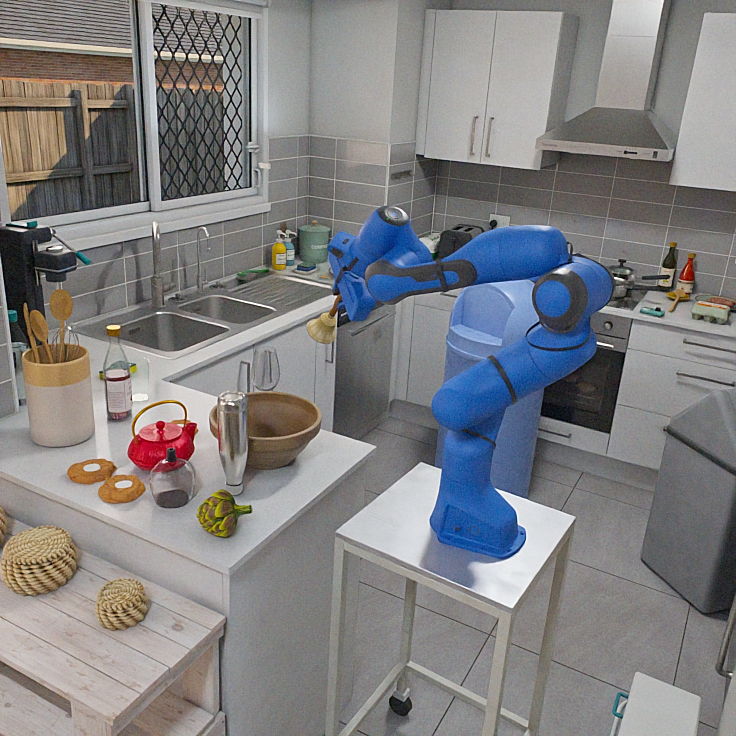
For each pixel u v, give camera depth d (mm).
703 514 2748
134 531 1620
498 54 3617
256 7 3309
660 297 3668
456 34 3687
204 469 1861
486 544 1642
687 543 2835
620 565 3061
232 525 1576
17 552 1589
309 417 1960
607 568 3036
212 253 3419
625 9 3409
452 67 3743
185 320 2974
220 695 1674
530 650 2573
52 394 1864
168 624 1535
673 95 3592
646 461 3558
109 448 1934
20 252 2270
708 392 3328
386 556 1612
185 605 1591
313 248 3884
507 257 1439
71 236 2712
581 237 3985
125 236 2911
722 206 3620
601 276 1403
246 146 3500
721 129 3256
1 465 1826
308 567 1861
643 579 2984
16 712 1620
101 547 1731
